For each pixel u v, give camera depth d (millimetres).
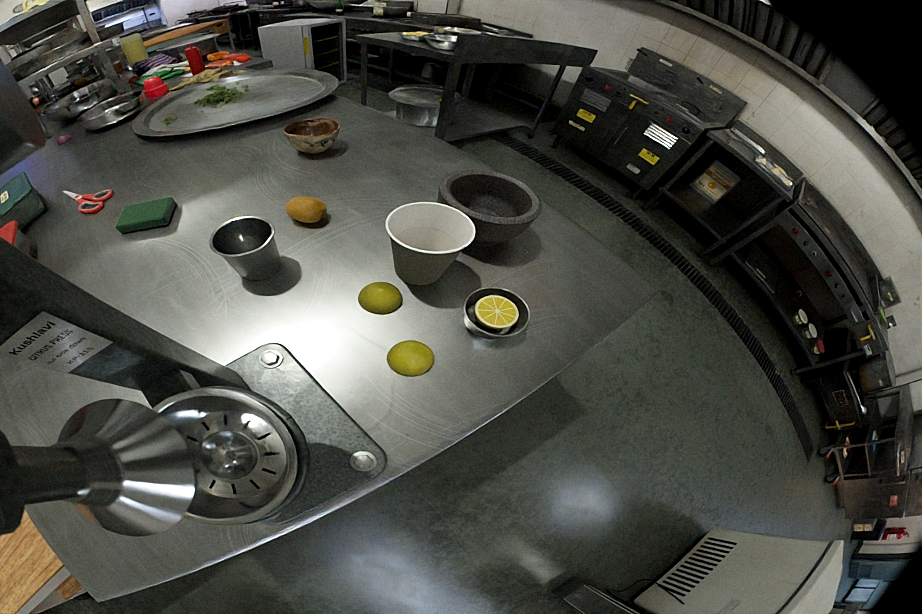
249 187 503
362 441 360
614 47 1094
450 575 1042
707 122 966
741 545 729
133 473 92
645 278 1521
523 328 385
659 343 1393
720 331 1434
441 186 391
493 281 447
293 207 438
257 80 695
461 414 386
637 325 1421
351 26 1693
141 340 179
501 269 454
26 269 95
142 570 298
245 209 484
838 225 769
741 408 1279
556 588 1000
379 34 1099
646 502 1131
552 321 429
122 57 1094
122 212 459
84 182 531
